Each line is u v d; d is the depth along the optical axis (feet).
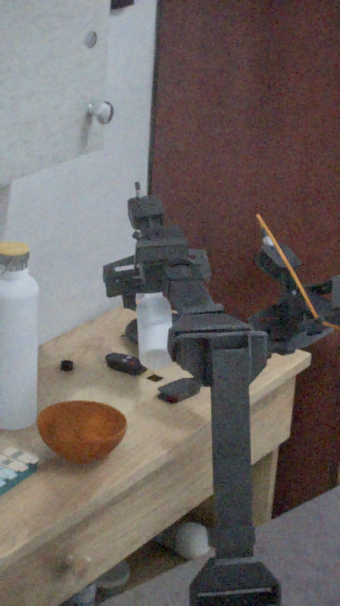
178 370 7.024
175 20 7.285
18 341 6.179
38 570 5.726
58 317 7.366
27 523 5.627
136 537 6.350
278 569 6.193
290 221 7.261
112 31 7.077
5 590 5.558
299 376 7.523
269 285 7.457
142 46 7.337
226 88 7.236
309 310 5.912
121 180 7.515
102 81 6.270
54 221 7.107
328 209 7.108
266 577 5.159
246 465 5.157
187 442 6.406
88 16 6.050
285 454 7.735
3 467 5.880
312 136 7.032
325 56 6.849
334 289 5.862
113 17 7.051
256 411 7.039
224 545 5.128
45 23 5.815
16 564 5.575
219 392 5.135
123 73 7.260
